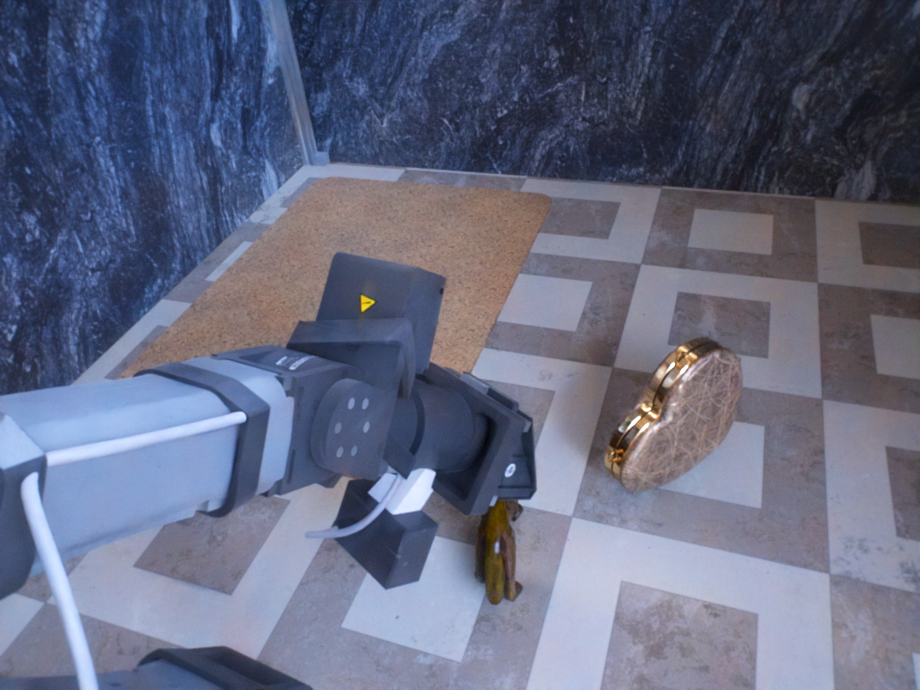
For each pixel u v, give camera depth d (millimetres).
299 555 621
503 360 791
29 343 769
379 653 547
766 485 632
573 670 524
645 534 605
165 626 581
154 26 870
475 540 561
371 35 1060
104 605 602
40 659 570
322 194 1124
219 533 647
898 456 643
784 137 956
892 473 630
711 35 911
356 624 567
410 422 451
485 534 546
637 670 520
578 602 564
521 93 1038
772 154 974
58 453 222
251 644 563
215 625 578
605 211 1012
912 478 624
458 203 1062
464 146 1119
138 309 909
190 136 954
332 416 351
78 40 774
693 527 606
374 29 1053
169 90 907
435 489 511
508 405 515
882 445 654
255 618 579
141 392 287
